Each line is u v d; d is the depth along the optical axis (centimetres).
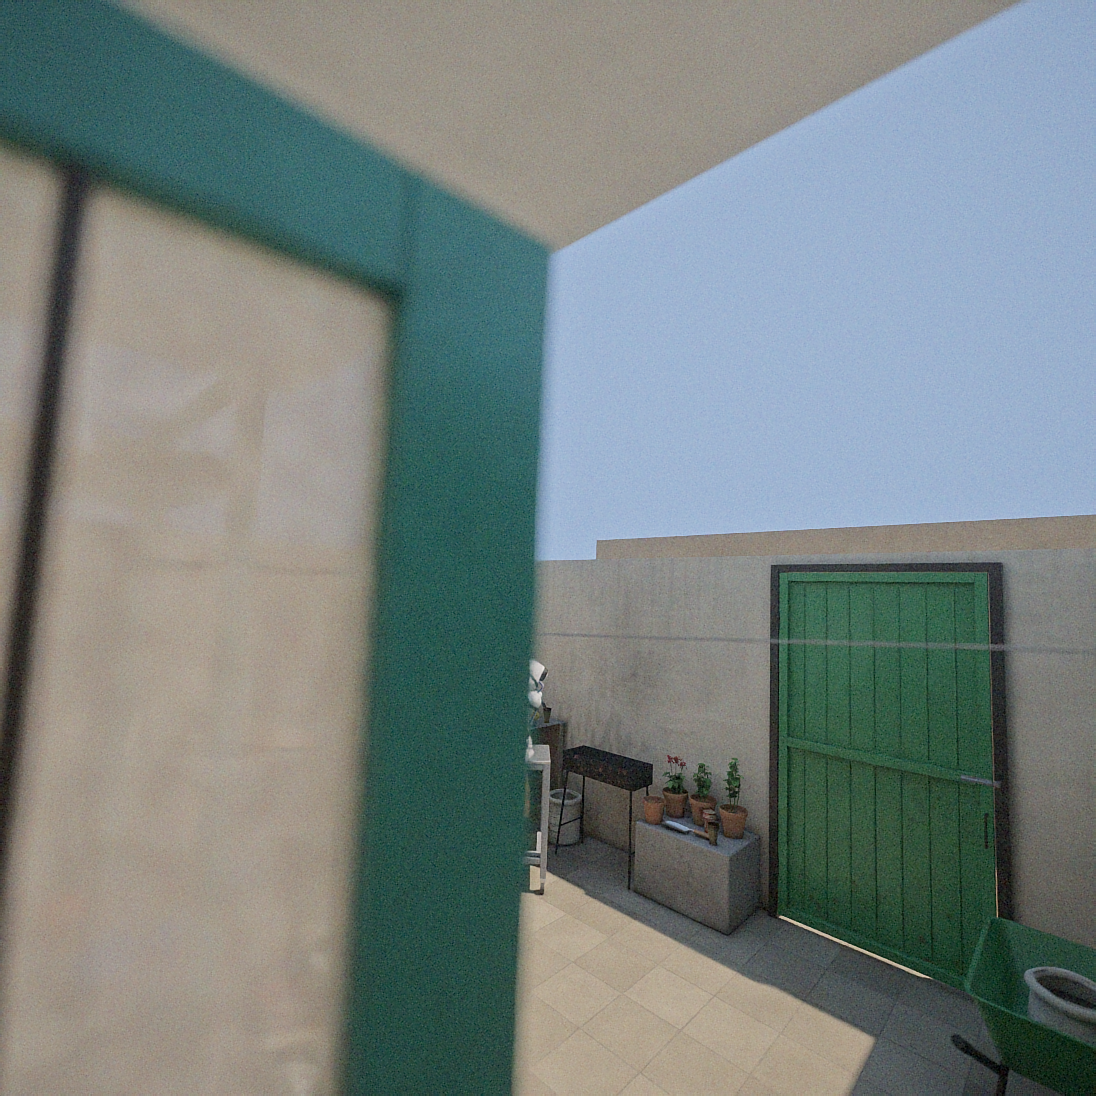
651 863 338.3
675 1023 239.0
